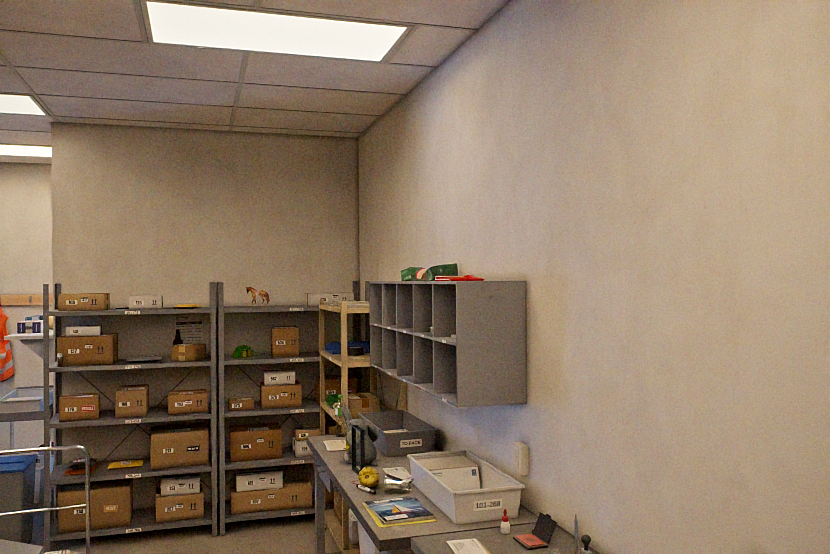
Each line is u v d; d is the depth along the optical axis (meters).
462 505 2.733
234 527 5.330
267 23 3.269
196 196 5.553
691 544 1.950
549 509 2.735
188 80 4.199
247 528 5.306
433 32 3.413
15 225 7.025
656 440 2.093
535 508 2.848
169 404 5.139
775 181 1.657
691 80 1.934
